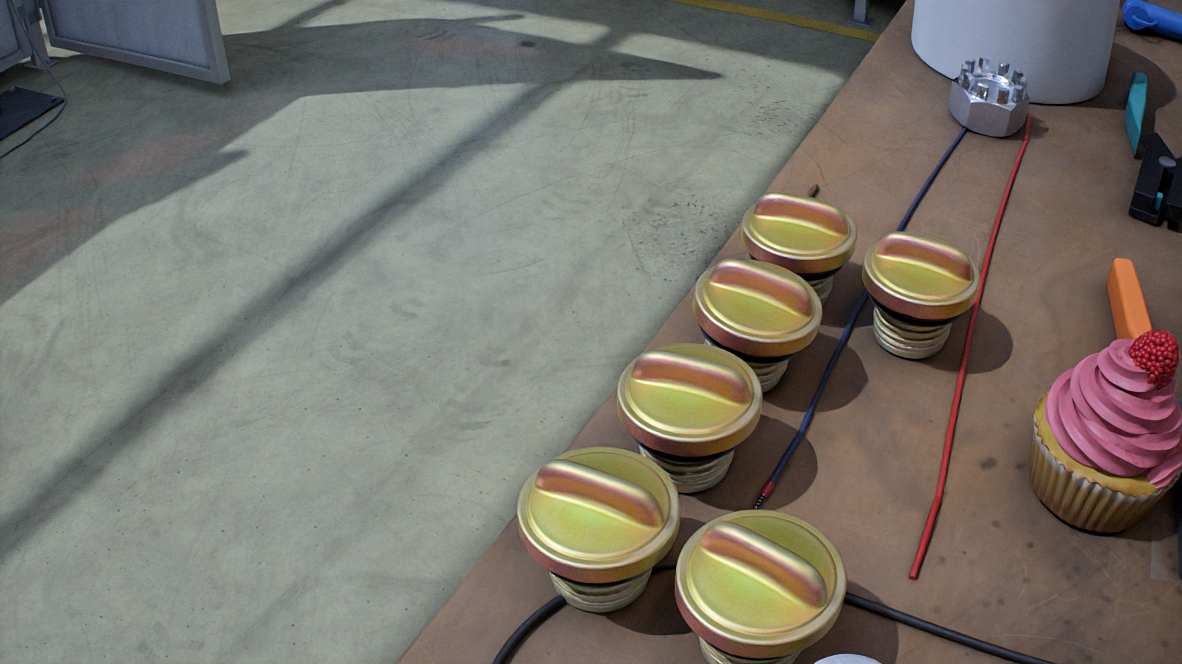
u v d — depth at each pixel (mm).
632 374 360
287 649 1326
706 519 356
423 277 2030
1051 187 532
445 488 1573
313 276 2049
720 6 3196
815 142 576
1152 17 725
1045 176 542
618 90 2691
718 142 2439
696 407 344
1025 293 454
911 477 366
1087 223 502
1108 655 291
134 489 1575
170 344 1886
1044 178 541
